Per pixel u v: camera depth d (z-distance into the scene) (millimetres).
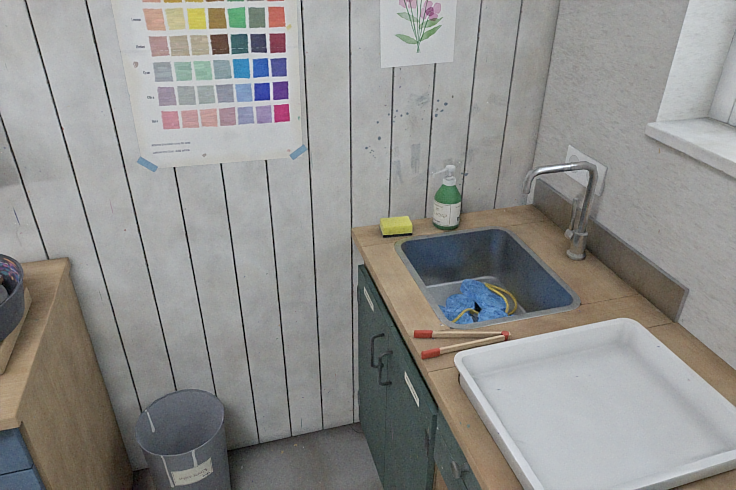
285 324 1833
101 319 1639
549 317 1294
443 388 1098
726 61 1235
